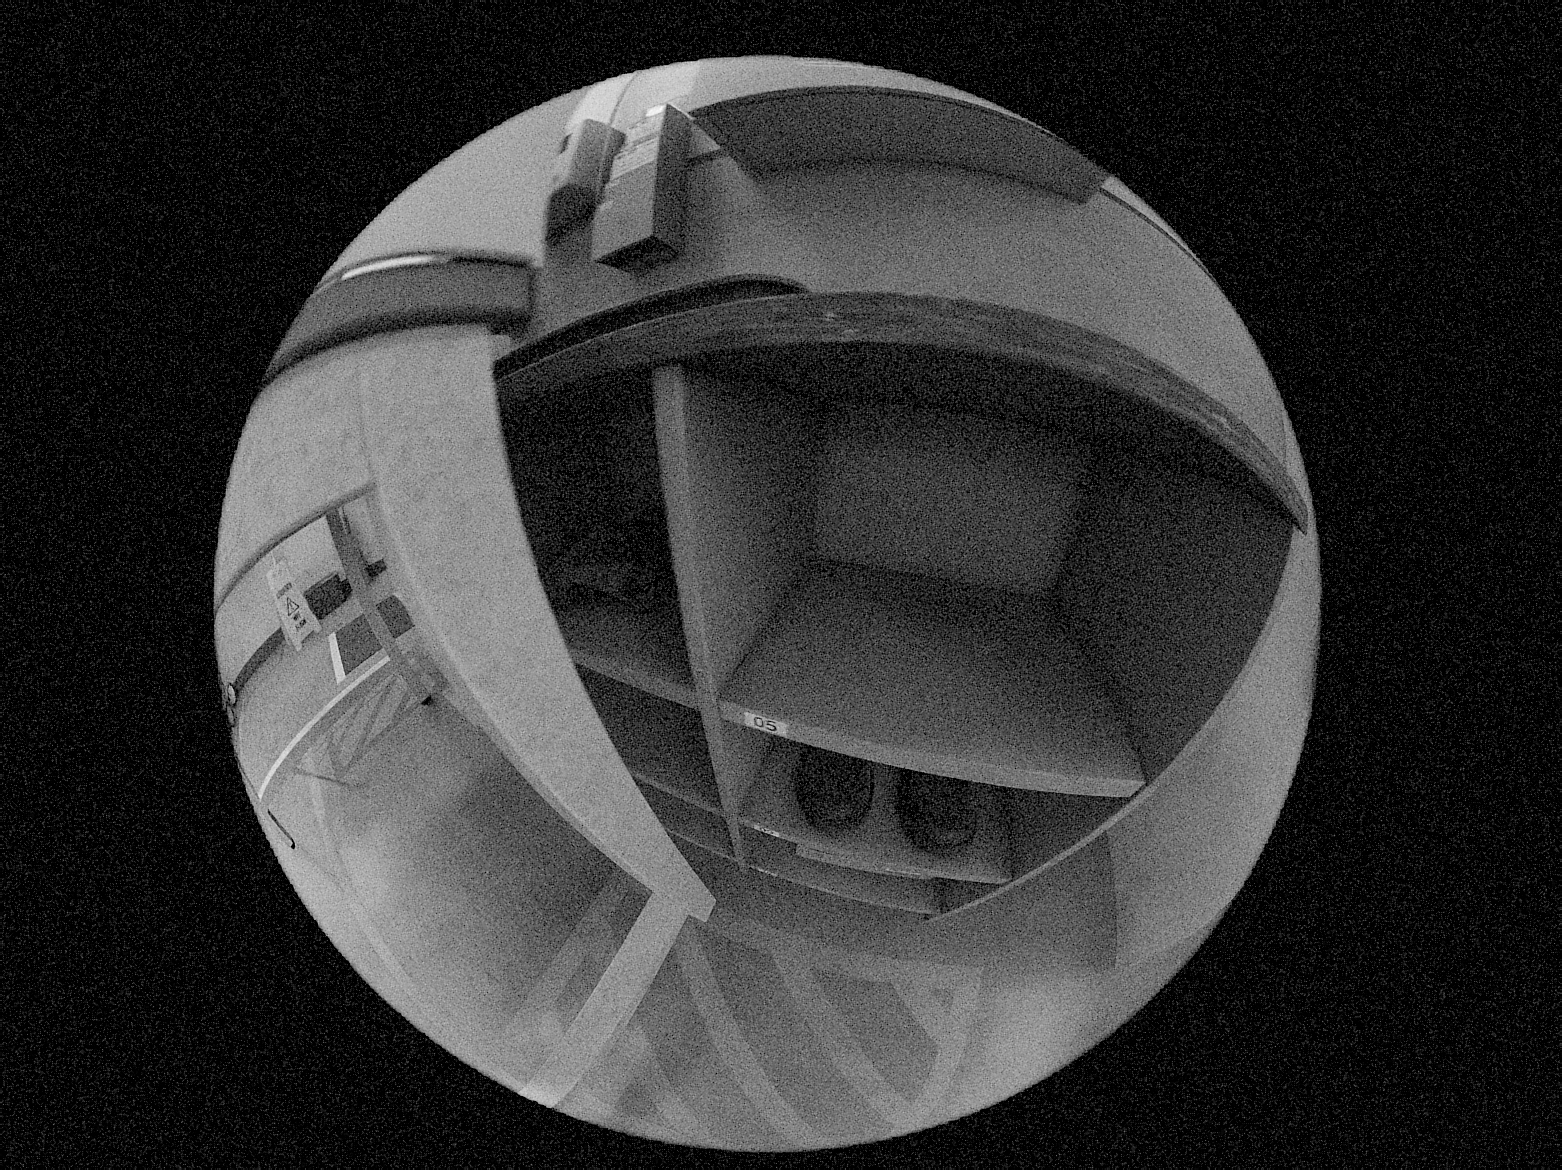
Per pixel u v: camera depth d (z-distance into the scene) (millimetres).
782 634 313
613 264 312
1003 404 183
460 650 88
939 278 249
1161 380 51
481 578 93
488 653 99
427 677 909
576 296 385
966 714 221
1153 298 120
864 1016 275
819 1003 306
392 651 676
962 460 340
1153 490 174
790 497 324
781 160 189
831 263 279
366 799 441
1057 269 179
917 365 117
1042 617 334
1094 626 262
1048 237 156
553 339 168
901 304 79
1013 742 194
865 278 278
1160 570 168
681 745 453
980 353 80
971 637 304
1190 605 130
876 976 339
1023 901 397
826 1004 303
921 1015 256
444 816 507
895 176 179
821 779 361
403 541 64
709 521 184
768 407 227
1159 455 147
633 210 230
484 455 83
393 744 630
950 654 283
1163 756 128
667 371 128
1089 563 284
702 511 174
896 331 85
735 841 414
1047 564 354
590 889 462
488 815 547
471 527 86
